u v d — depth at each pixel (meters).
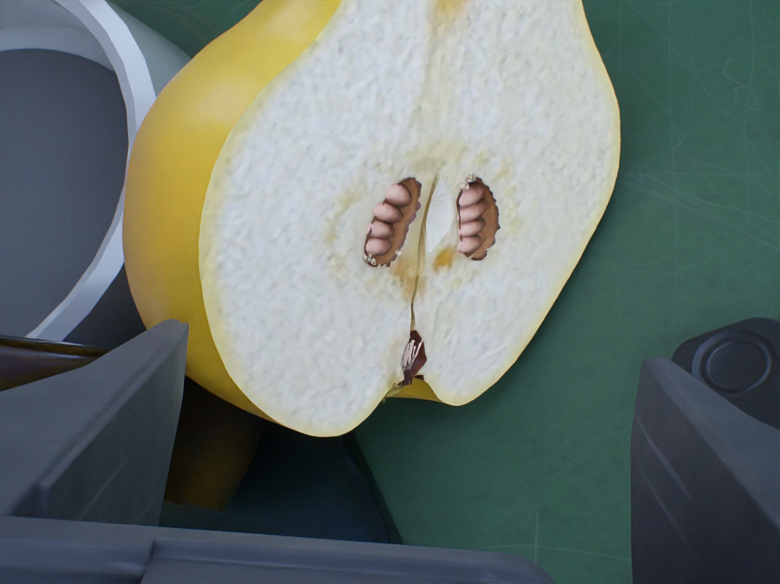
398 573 0.144
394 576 0.143
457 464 0.333
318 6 0.272
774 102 0.325
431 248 0.302
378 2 0.275
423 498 0.334
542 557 0.321
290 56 0.268
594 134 0.320
